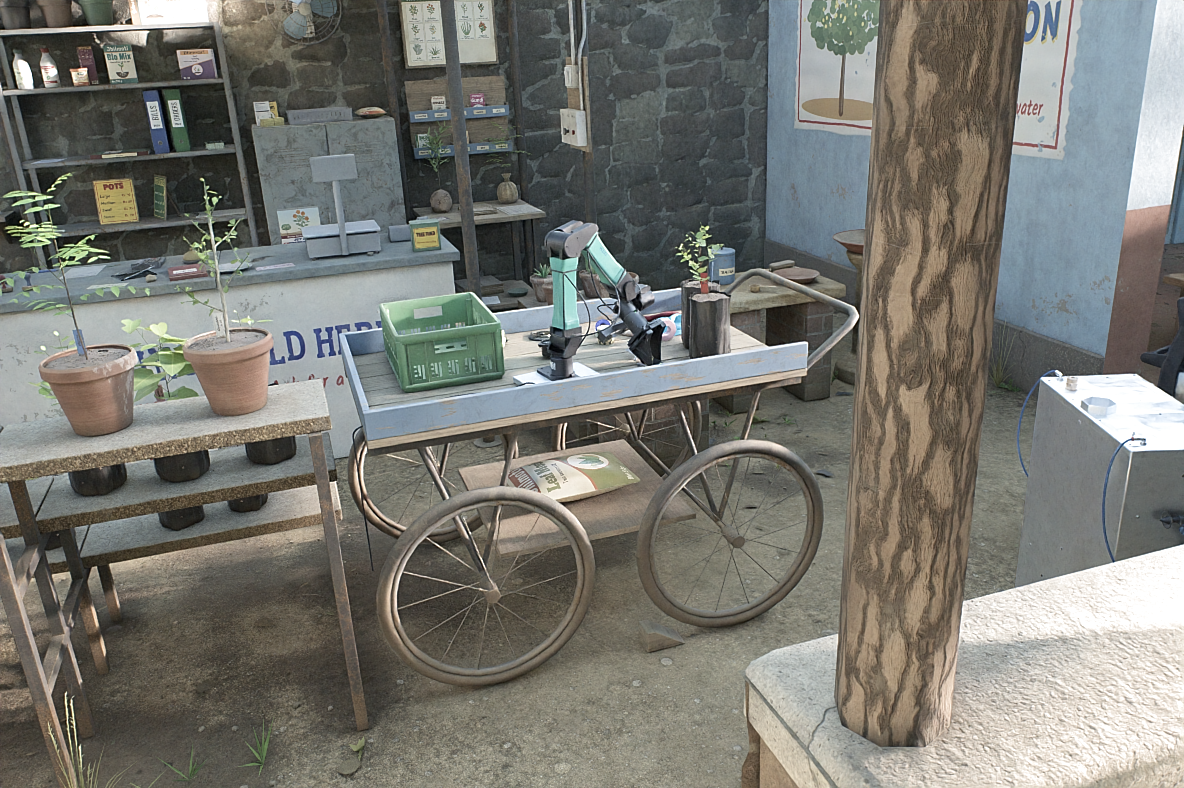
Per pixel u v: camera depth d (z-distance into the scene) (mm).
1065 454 2229
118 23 5082
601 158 6163
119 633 2978
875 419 574
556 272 2560
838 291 4347
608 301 3249
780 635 2795
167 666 2801
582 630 2867
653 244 6471
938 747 639
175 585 3234
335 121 5257
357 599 3092
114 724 2567
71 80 5091
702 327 2711
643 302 2763
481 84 5725
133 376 2183
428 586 3148
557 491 2861
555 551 3322
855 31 5346
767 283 4449
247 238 5644
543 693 2598
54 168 5204
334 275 3916
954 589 609
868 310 560
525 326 3181
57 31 4707
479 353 2699
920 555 588
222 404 2206
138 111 5236
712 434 4231
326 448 2685
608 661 2716
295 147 5155
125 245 5432
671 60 6108
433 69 5662
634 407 2599
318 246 3975
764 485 3723
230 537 2820
